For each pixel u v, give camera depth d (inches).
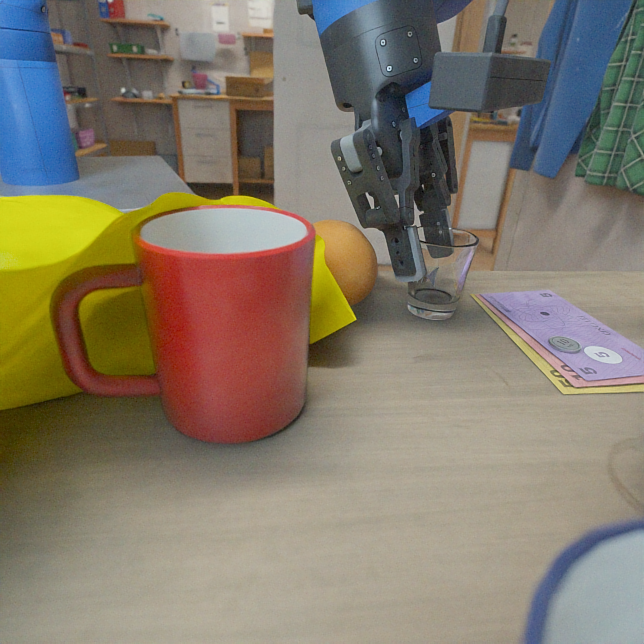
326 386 10.23
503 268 75.56
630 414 9.78
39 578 6.09
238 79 156.15
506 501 7.56
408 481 7.86
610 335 12.75
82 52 141.15
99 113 175.53
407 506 7.38
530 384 10.63
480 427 9.20
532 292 15.27
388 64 10.69
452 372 10.95
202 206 9.05
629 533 3.25
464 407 9.76
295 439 8.67
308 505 7.32
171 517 7.02
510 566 6.52
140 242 6.99
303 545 6.68
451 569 6.45
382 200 10.98
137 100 163.10
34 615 5.67
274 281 7.08
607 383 10.66
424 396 10.05
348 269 12.21
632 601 3.67
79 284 7.11
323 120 99.56
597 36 49.38
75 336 7.44
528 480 7.99
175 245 8.88
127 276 7.37
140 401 9.49
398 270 12.44
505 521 7.20
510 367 11.25
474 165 118.38
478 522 7.17
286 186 105.56
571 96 52.46
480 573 6.41
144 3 161.13
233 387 7.70
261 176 180.31
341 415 9.35
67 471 7.74
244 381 7.69
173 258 6.65
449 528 7.05
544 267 64.20
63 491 7.37
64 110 23.07
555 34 52.82
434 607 5.96
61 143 23.04
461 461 8.33
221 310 6.98
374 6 10.36
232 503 7.30
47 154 22.62
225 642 5.49
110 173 26.58
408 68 10.74
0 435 8.44
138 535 6.72
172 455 8.17
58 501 7.19
